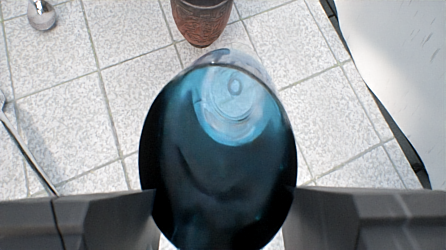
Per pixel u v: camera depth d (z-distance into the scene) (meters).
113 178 0.376
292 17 0.484
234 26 0.469
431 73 0.373
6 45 0.426
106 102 0.409
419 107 0.398
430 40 0.362
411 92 0.401
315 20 0.485
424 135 0.405
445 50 0.352
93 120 0.399
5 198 0.358
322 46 0.469
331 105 0.435
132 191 0.124
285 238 0.151
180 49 0.447
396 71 0.409
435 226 0.070
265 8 0.486
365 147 0.417
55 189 0.358
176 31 0.457
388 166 0.410
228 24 0.469
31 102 0.401
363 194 0.073
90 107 0.405
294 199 0.131
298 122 0.422
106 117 0.402
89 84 0.416
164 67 0.435
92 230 0.075
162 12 0.467
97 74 0.422
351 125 0.427
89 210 0.073
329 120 0.427
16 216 0.070
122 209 0.097
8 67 0.415
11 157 0.375
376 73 0.433
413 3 0.363
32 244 0.069
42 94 0.406
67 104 0.404
